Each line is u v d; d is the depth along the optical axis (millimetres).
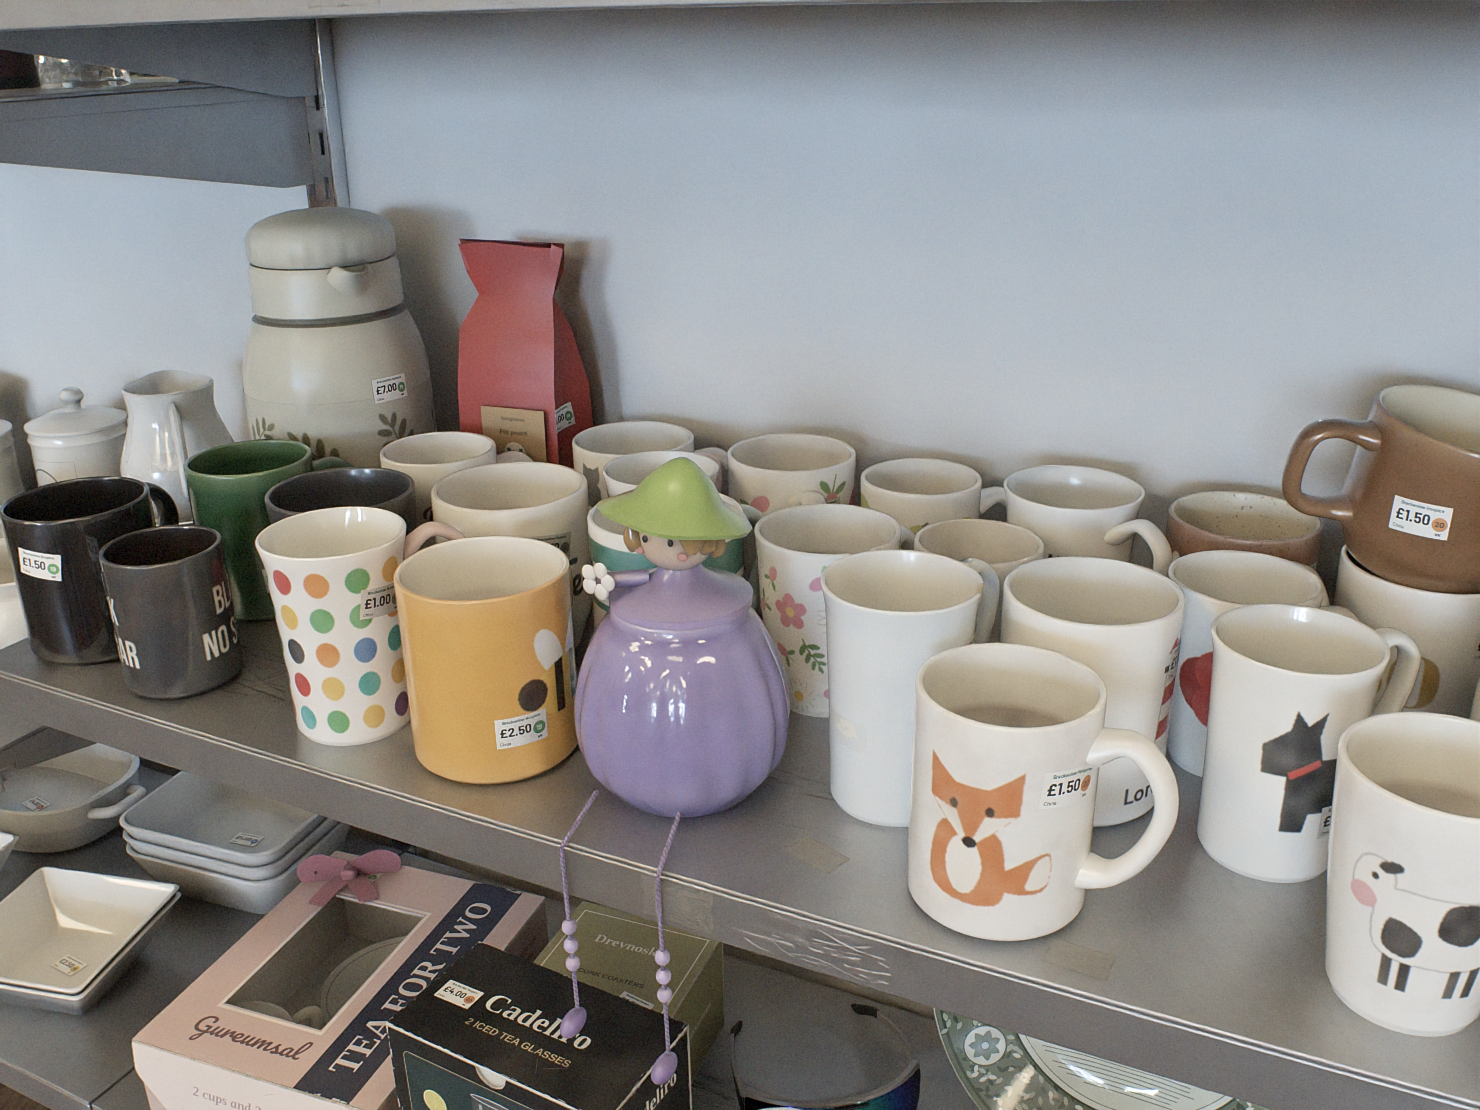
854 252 824
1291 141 692
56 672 767
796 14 787
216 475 790
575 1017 631
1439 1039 474
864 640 574
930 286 809
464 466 818
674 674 581
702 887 574
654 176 867
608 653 596
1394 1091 458
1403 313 696
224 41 868
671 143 854
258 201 1030
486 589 693
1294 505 641
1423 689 633
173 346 1130
